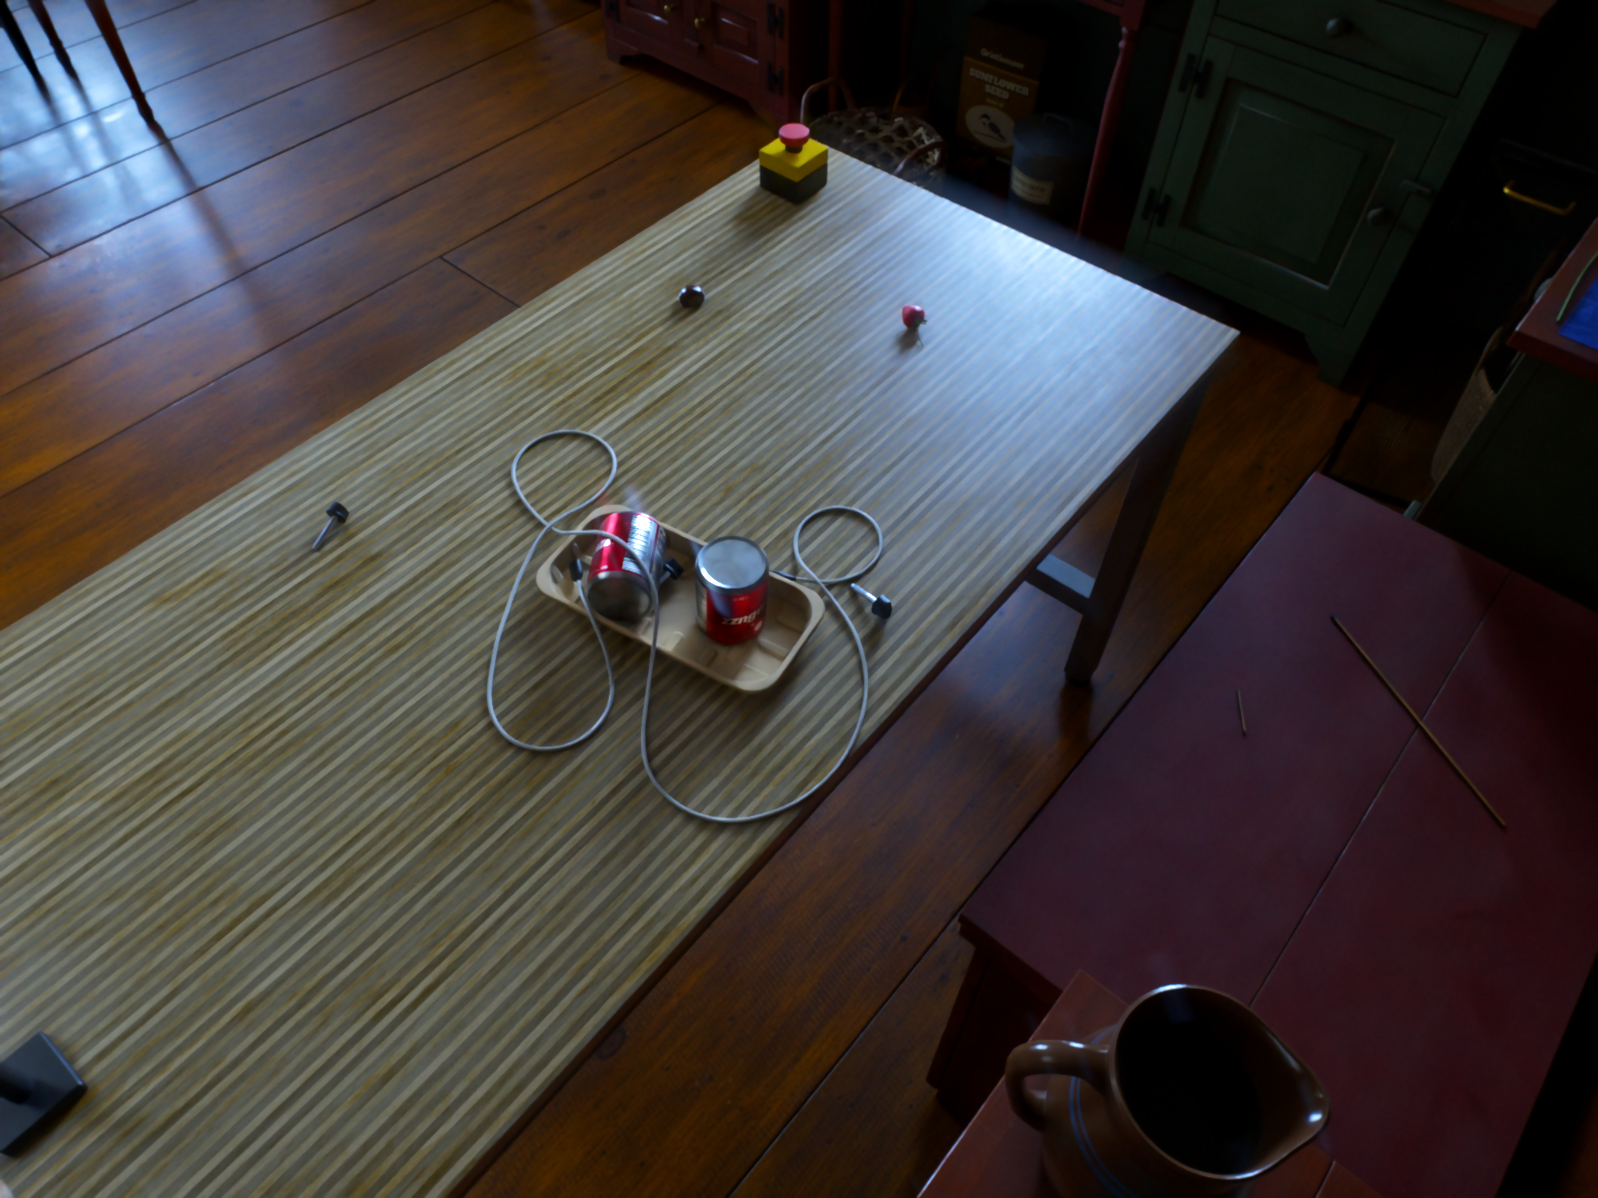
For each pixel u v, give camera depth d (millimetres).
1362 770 1156
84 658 1044
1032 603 2051
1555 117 2223
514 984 863
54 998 851
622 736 1002
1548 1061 979
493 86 3176
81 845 928
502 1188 1441
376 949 879
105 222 2737
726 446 1234
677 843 939
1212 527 2176
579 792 967
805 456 1226
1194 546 2144
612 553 1042
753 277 1424
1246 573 1318
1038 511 1181
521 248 2700
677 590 1106
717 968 1623
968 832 1764
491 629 1073
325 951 877
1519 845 1107
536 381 1295
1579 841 1111
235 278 2612
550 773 978
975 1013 1235
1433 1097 959
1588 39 2115
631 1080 1525
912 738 1868
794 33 2797
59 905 896
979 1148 797
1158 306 1402
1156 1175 637
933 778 1822
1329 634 1265
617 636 1071
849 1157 1471
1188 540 2154
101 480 2202
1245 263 2400
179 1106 805
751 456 1225
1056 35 2688
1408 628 1272
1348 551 1343
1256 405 2397
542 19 3433
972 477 1211
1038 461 1228
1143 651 1988
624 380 1298
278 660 1047
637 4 3079
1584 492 1269
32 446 2256
